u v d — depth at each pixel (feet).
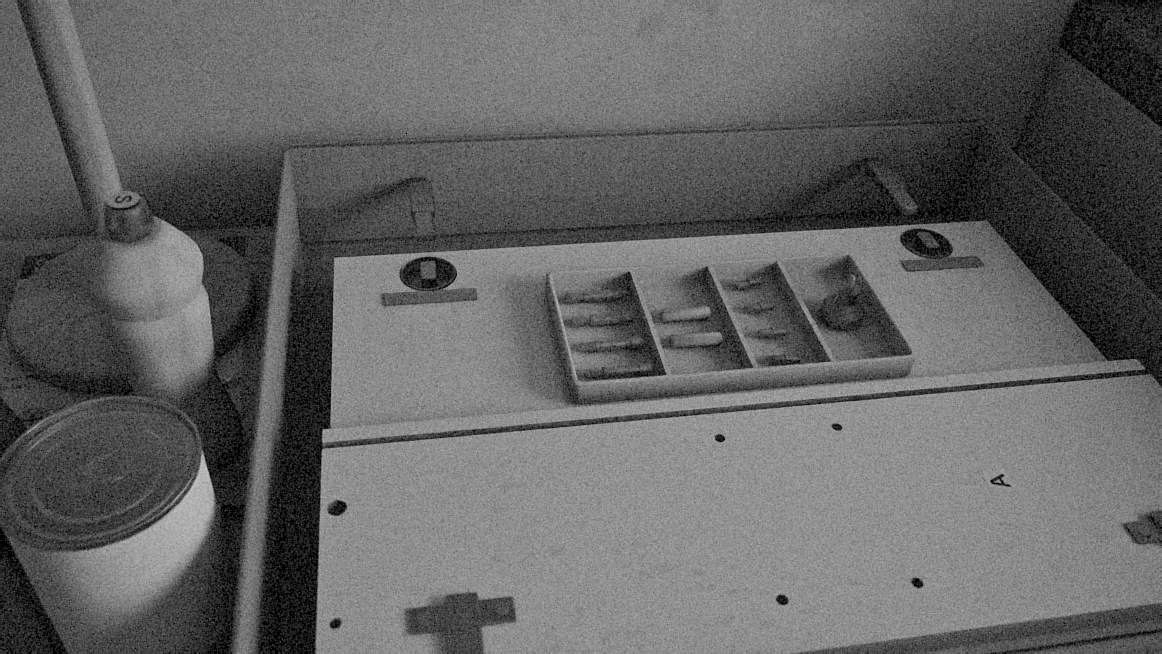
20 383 1.906
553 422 1.610
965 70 2.491
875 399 1.696
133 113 2.171
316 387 1.929
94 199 1.846
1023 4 2.395
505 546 1.412
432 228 2.038
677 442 1.590
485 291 1.938
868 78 2.454
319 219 2.226
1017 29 2.438
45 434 1.354
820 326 1.902
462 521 1.442
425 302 1.896
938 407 1.691
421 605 1.329
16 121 2.135
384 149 2.144
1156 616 1.434
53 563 1.231
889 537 1.467
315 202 2.201
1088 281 2.060
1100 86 2.343
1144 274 2.244
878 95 2.493
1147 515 1.531
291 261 2.028
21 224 2.300
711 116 2.445
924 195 2.499
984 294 2.031
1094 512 1.529
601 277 1.942
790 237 2.148
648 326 1.823
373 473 1.502
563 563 1.396
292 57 2.152
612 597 1.357
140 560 1.268
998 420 1.675
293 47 2.138
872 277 2.053
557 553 1.408
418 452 1.540
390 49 2.180
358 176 2.177
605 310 1.900
